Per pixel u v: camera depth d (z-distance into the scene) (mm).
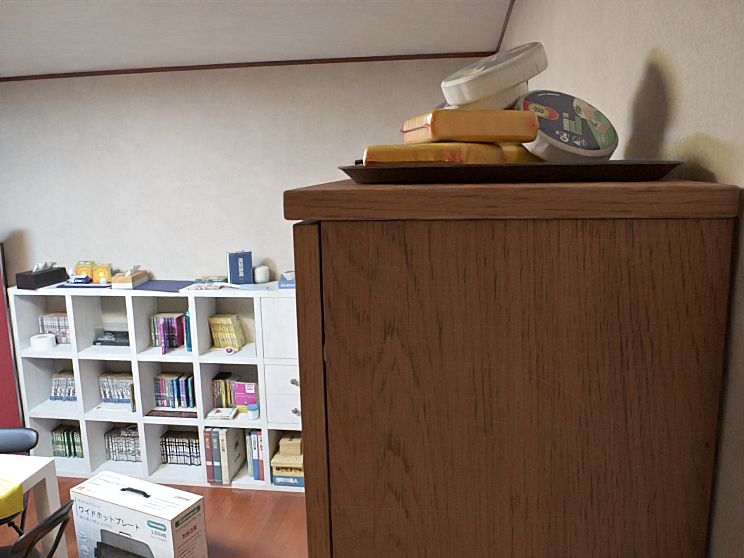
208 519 3360
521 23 1917
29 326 3813
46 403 3924
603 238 402
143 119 3689
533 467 435
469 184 450
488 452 438
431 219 415
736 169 398
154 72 3630
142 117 3688
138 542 2726
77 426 4105
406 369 435
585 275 407
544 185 413
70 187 3829
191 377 3819
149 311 3773
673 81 520
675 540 430
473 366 428
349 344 438
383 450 448
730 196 381
